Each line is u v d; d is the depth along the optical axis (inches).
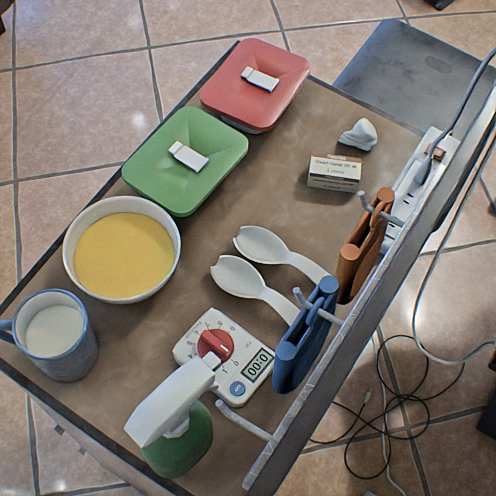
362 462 60.33
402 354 65.55
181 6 88.21
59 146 76.56
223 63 36.06
